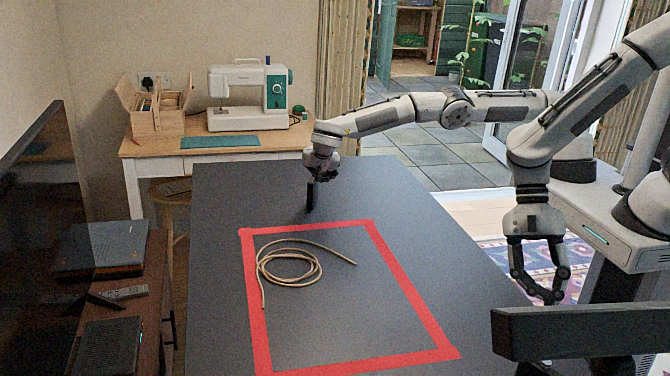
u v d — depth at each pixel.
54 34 2.094
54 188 1.165
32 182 1.021
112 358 1.233
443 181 3.672
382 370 0.995
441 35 6.803
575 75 3.219
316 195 1.615
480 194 3.471
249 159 2.107
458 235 1.507
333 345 1.051
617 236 1.157
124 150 1.965
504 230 0.926
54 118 1.202
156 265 1.671
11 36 1.609
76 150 2.325
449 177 3.747
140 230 1.751
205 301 1.159
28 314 0.951
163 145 2.038
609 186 1.403
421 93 1.300
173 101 2.251
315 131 1.274
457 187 3.587
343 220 1.553
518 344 0.278
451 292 1.244
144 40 2.291
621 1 2.896
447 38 6.846
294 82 2.568
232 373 0.967
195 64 2.398
